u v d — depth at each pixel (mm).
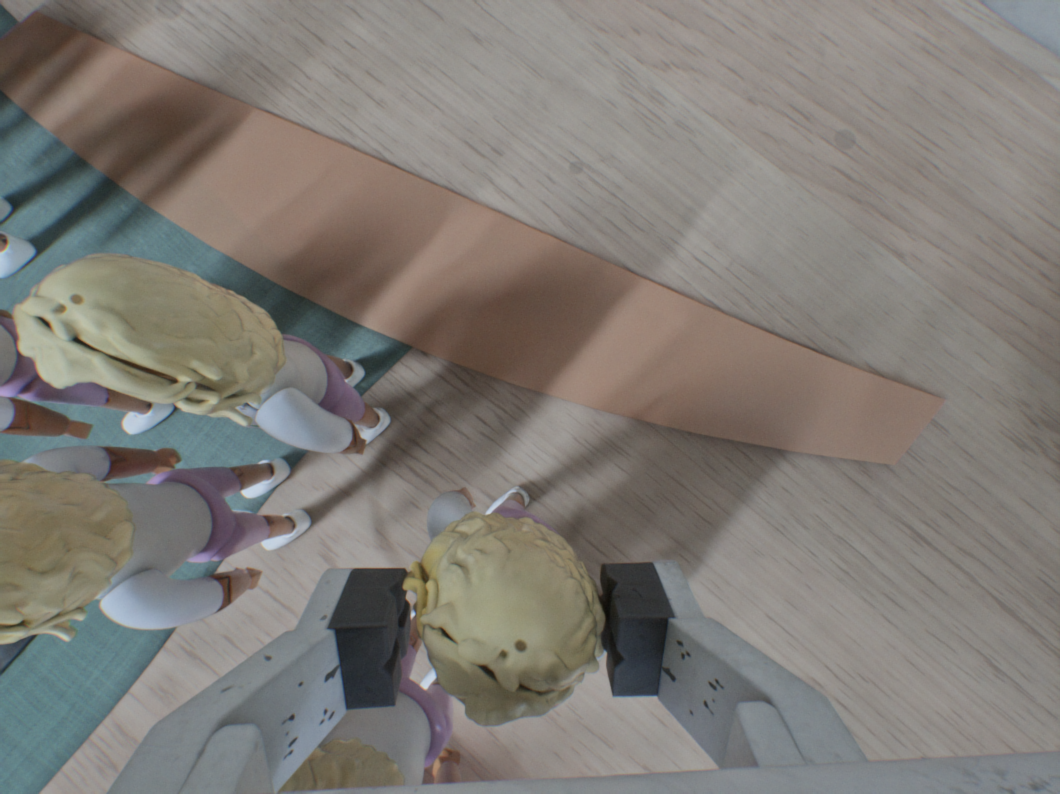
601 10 233
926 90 230
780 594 204
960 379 215
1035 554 207
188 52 229
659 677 92
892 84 230
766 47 231
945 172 225
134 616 112
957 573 206
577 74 229
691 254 220
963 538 207
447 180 223
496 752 197
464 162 224
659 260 220
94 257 83
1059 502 209
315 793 53
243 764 61
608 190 223
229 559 205
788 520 208
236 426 210
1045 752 59
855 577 205
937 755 198
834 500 209
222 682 72
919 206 223
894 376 215
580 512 208
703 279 219
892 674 201
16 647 198
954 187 224
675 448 211
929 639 203
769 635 203
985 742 199
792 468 210
